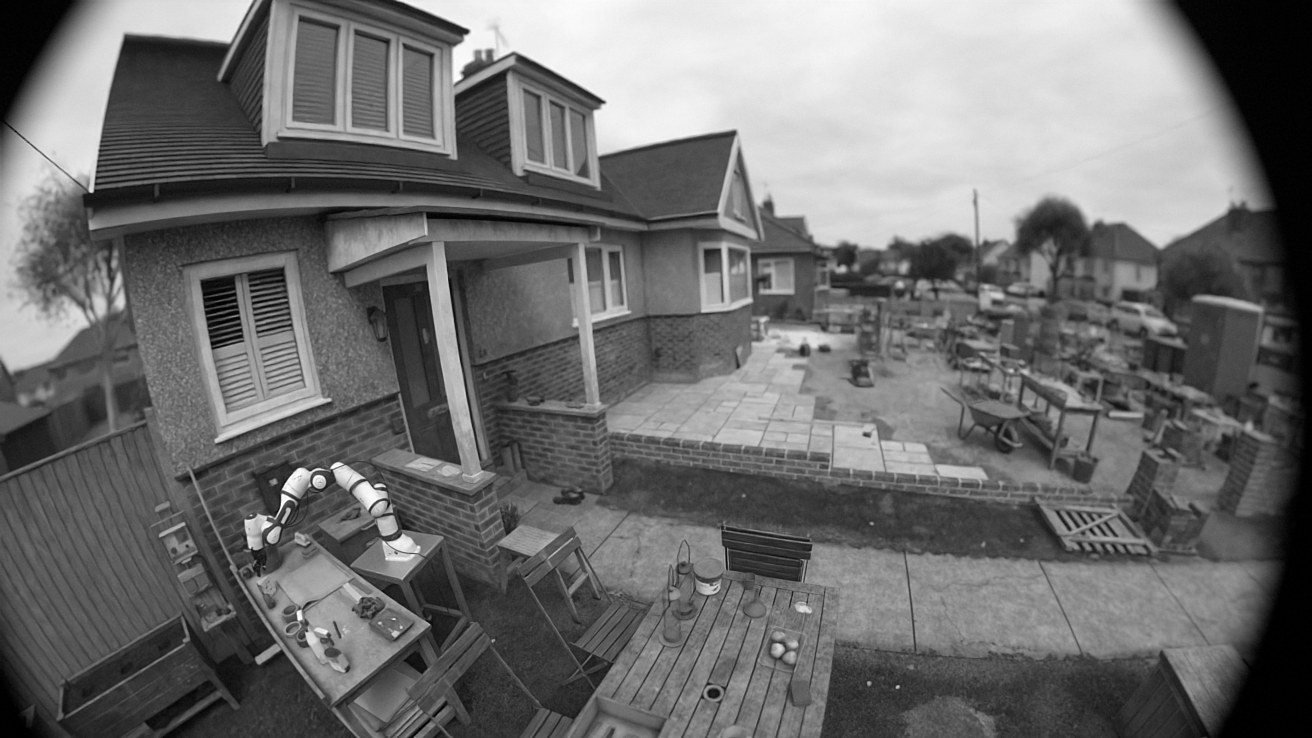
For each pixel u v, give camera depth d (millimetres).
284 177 2087
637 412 6502
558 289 5351
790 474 3973
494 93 4641
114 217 1073
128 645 1157
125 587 1319
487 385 4386
